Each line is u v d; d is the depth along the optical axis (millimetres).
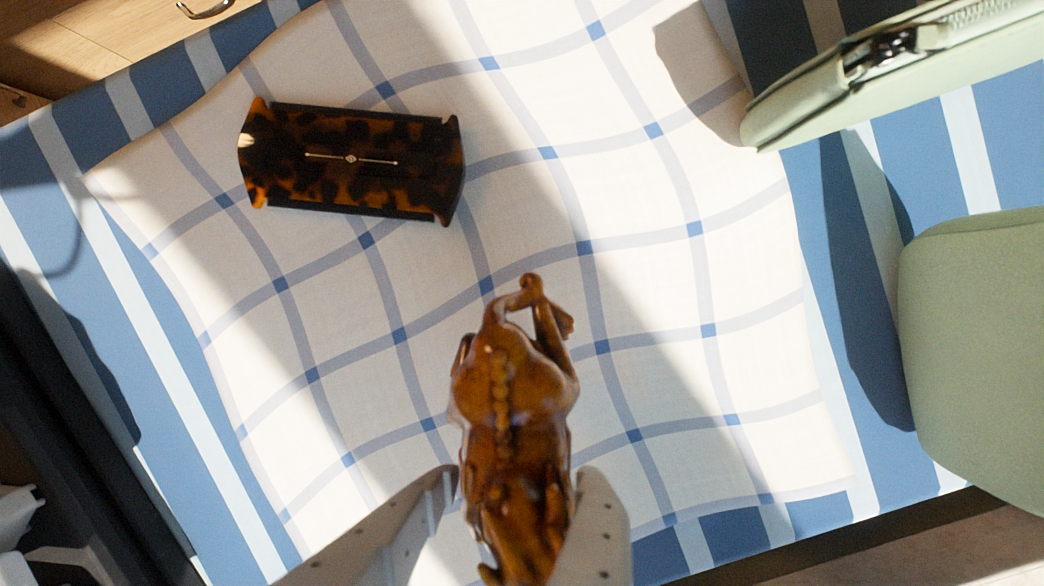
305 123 155
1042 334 114
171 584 182
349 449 182
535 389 92
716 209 161
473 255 168
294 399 179
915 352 155
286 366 177
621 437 177
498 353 89
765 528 181
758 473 176
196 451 185
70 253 174
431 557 188
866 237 162
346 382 177
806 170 159
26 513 145
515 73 157
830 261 164
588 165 161
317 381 178
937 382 148
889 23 92
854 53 94
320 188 158
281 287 172
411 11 155
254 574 193
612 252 166
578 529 74
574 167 162
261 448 183
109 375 181
